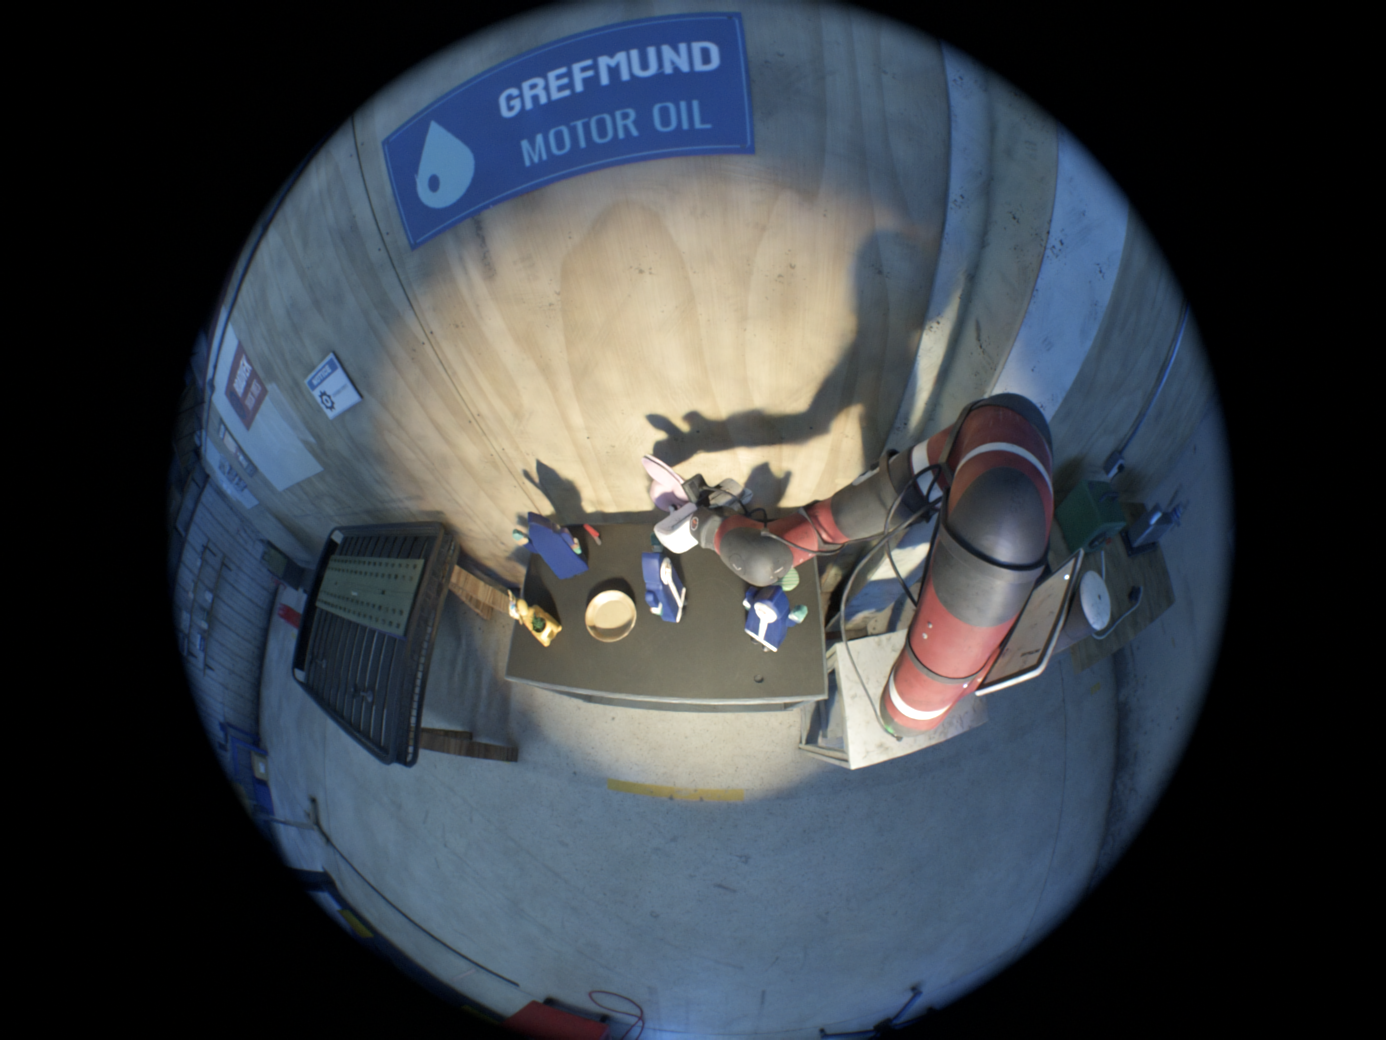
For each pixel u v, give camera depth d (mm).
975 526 196
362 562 1124
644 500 1131
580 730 1446
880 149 262
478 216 369
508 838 1085
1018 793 857
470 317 561
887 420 793
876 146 260
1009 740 1065
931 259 423
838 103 201
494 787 1253
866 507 459
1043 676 1184
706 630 910
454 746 1044
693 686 832
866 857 939
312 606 1054
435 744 956
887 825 1017
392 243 339
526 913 792
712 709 1334
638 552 1059
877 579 1017
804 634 874
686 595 970
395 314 494
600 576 1027
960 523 211
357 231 260
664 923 832
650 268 521
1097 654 531
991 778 983
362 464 942
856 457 918
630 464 987
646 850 1094
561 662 890
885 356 639
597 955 657
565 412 821
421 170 223
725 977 565
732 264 512
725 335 644
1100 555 705
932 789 1062
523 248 454
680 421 849
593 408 813
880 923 654
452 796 1187
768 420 833
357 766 1154
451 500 1153
